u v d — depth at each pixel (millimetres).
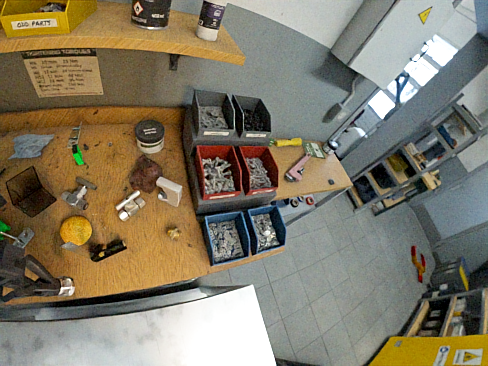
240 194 488
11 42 111
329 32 479
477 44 728
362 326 1343
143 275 354
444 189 2442
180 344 290
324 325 1246
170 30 243
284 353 1036
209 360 290
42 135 386
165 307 320
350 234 1917
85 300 786
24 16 103
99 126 496
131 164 480
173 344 285
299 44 503
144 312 298
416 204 2932
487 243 1706
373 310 1479
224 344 319
